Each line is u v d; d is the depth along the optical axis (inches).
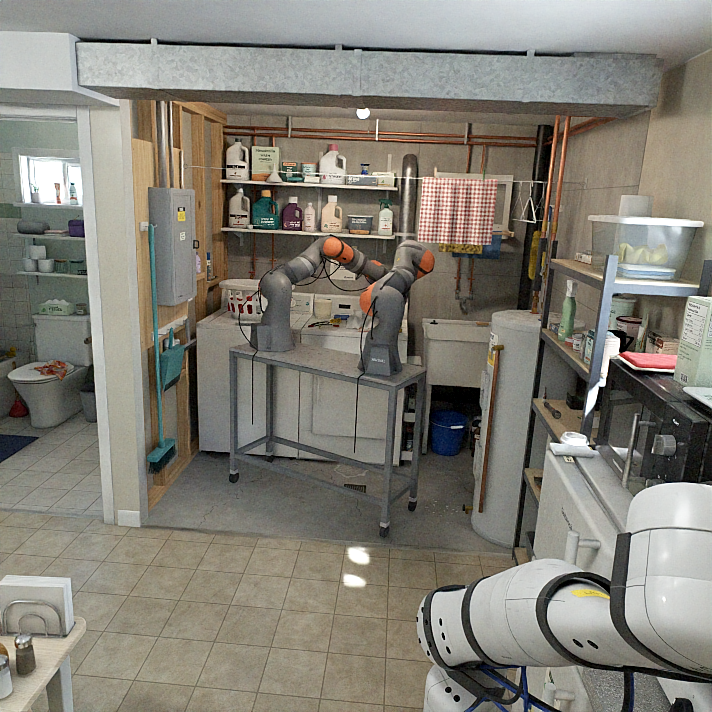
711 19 68.96
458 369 160.48
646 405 50.14
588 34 77.07
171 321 136.46
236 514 132.57
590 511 50.36
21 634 49.32
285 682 87.36
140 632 95.90
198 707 82.43
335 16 74.42
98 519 128.01
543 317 107.75
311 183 164.14
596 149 126.07
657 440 45.06
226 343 153.26
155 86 90.72
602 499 52.91
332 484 130.91
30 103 106.11
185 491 141.71
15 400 183.07
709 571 13.97
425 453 168.02
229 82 89.89
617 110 91.57
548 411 105.61
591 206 127.02
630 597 15.06
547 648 19.77
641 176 101.66
